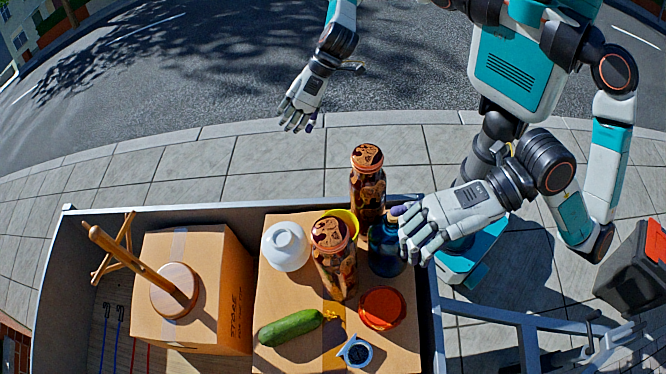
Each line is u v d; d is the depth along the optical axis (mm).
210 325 656
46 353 570
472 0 478
